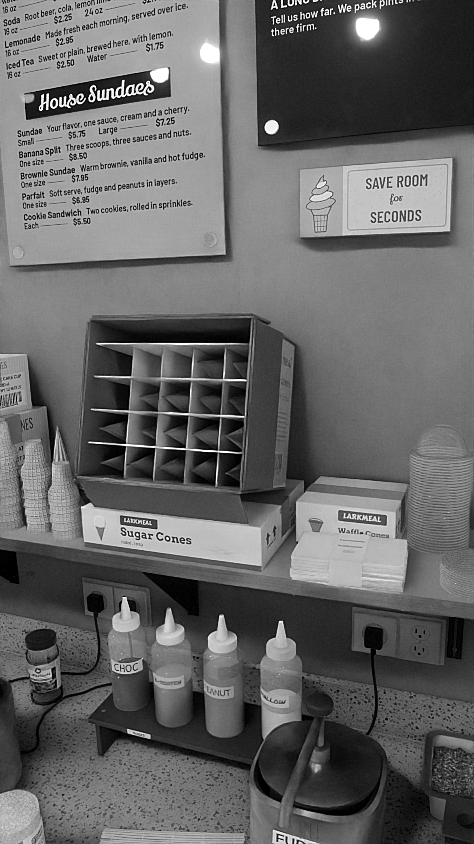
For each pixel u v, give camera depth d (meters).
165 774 1.181
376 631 1.224
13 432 1.295
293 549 1.084
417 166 1.024
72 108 1.233
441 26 0.980
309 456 1.235
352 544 0.991
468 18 0.964
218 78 1.123
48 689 1.379
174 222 1.209
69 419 1.421
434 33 0.986
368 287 1.130
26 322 1.410
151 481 1.034
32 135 1.281
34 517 1.178
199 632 1.413
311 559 0.950
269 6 1.066
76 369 1.387
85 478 1.044
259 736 1.155
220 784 1.153
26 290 1.393
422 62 1.001
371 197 1.060
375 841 0.860
